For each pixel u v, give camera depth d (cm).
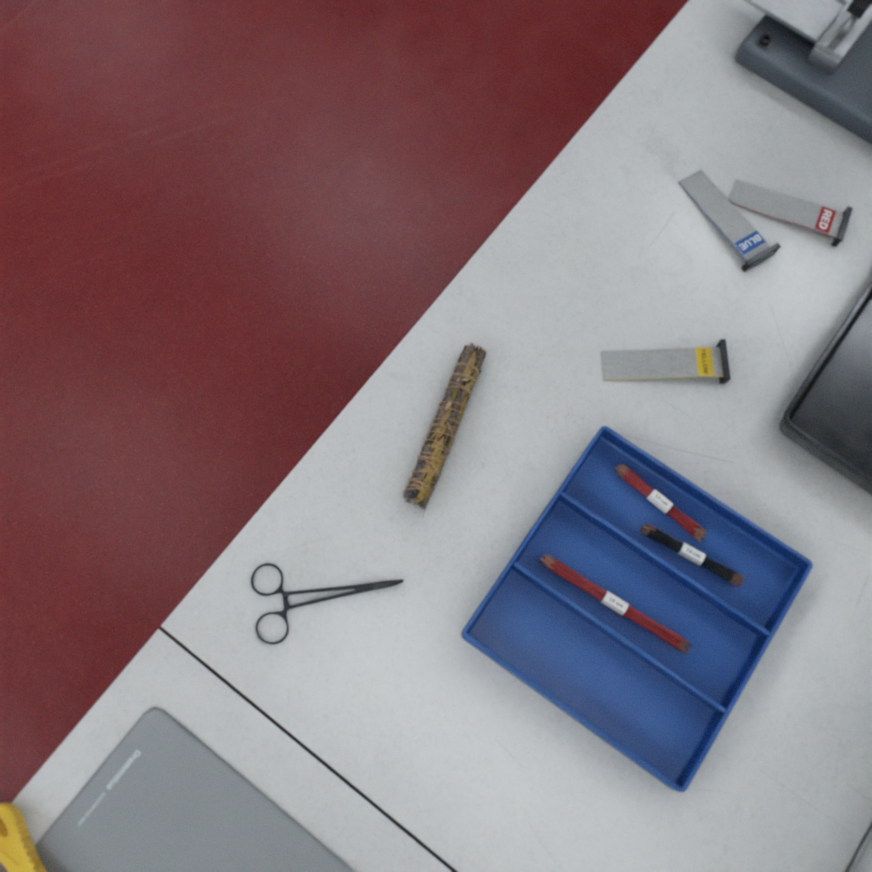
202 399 181.3
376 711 78.7
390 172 199.1
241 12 211.0
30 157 197.0
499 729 78.6
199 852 74.6
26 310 185.9
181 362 183.6
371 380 88.2
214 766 76.6
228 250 191.8
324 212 195.5
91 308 186.5
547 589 80.2
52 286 187.7
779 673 80.9
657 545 83.7
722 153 97.7
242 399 181.6
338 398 182.4
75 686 163.5
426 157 200.7
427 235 194.6
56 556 170.6
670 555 83.5
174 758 76.7
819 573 83.9
